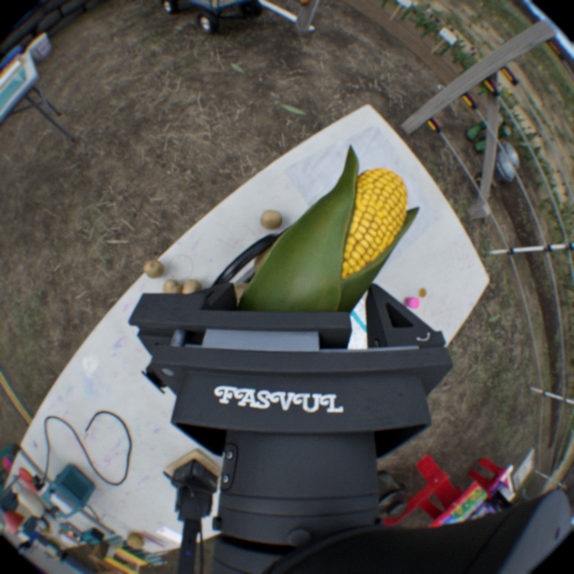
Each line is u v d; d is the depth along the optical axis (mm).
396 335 112
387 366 74
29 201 1039
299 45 1337
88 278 1168
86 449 517
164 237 1247
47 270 1099
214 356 79
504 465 1987
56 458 485
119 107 1142
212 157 1276
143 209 1219
